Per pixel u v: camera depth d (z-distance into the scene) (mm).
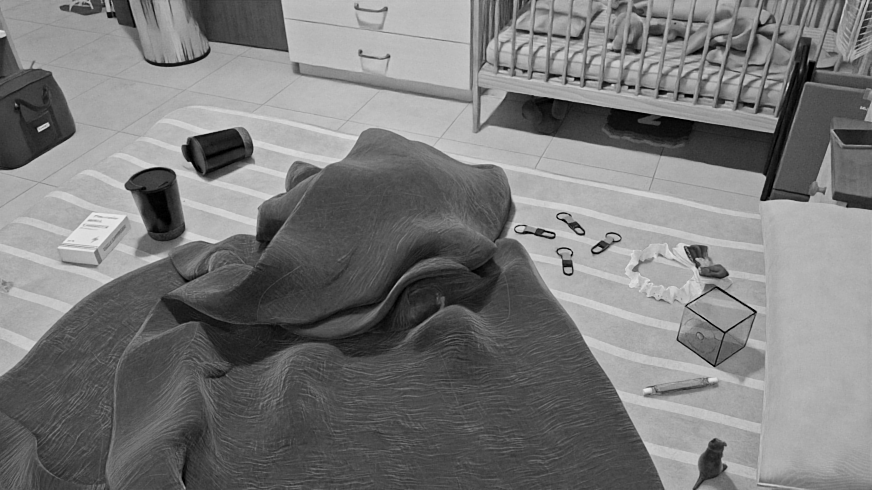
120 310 1255
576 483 965
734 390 1095
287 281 1147
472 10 2730
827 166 1666
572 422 1045
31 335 1218
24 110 2598
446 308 1154
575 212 1474
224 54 3455
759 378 1114
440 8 2754
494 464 992
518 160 2623
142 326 1173
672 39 2547
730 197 2408
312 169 1442
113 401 1083
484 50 2682
